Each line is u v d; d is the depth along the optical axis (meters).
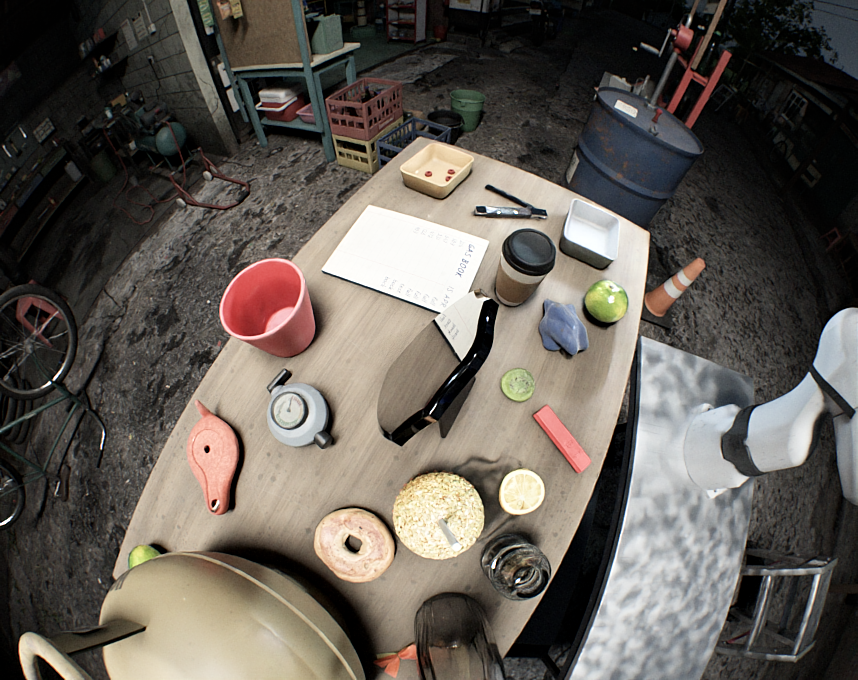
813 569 0.340
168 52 1.070
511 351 0.405
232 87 1.501
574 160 1.349
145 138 1.556
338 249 0.451
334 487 0.327
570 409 0.376
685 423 0.454
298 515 0.309
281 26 1.014
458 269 0.443
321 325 0.409
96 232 1.753
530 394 0.378
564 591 0.807
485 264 0.460
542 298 0.441
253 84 1.818
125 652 0.062
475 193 0.526
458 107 1.979
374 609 0.268
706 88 0.848
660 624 0.299
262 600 0.157
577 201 0.486
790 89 3.260
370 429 0.357
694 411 0.463
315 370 0.383
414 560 0.297
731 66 5.203
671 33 0.673
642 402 0.469
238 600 0.143
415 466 0.342
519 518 0.320
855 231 2.017
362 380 0.381
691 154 0.886
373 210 0.486
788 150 2.892
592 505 0.939
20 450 0.870
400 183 0.530
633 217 1.288
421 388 0.238
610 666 0.273
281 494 0.317
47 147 1.322
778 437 0.246
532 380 0.385
